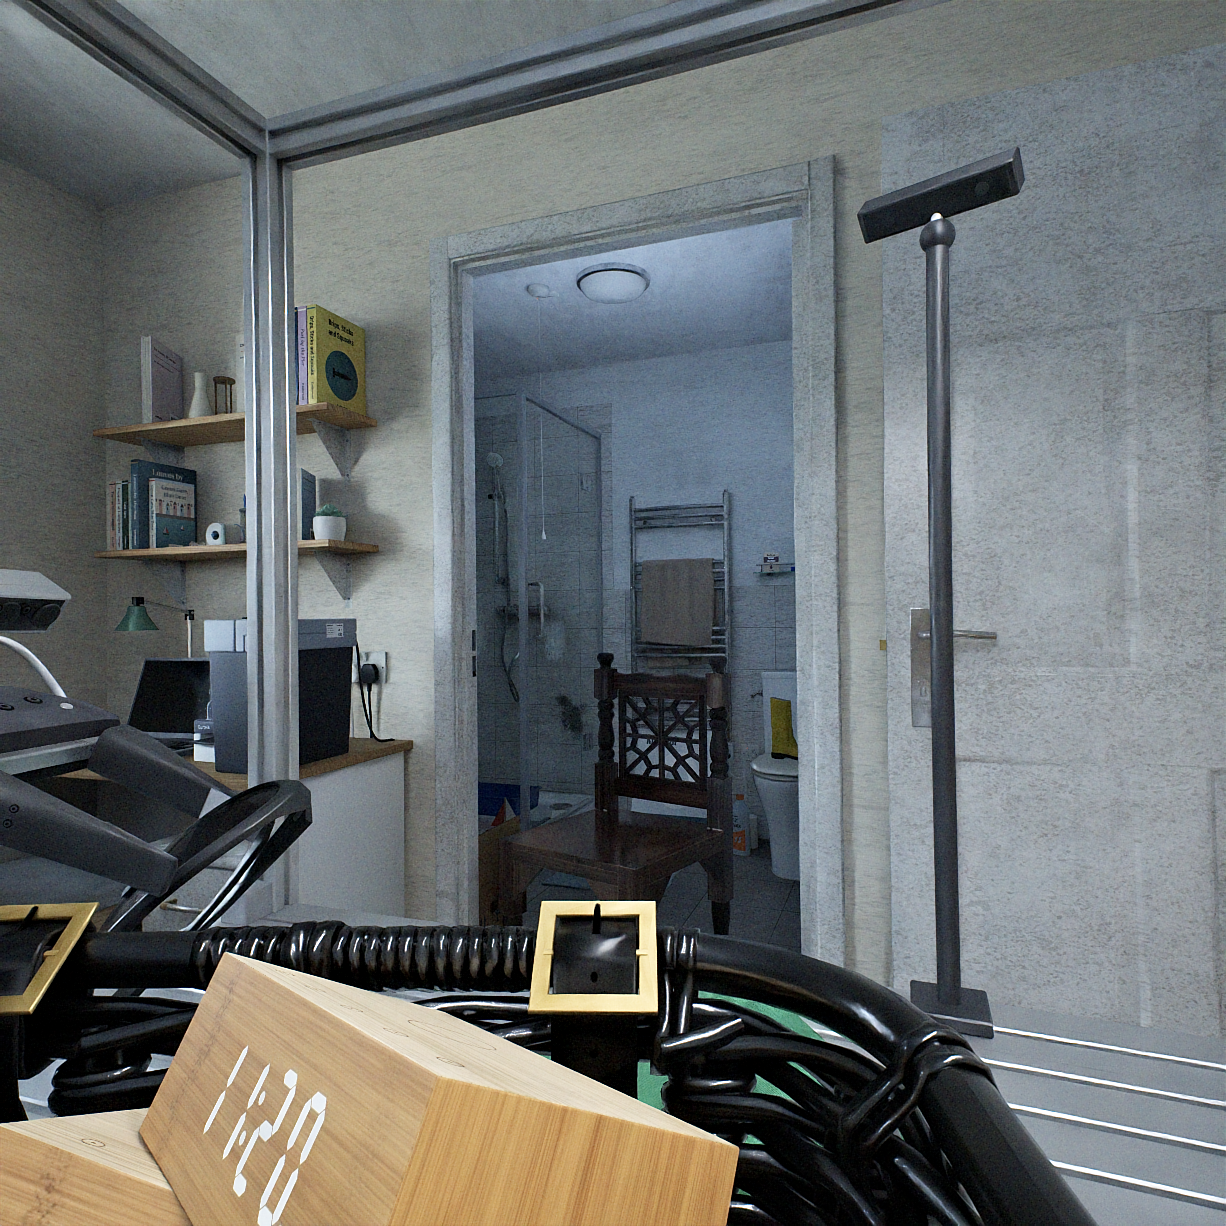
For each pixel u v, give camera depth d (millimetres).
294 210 2270
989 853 1441
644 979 239
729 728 3767
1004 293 1437
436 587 2086
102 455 2515
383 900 2005
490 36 1794
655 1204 140
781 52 1795
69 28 735
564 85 807
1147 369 1367
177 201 2423
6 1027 241
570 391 4151
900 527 1489
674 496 3951
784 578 3761
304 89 1967
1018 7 1632
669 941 254
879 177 1721
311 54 1849
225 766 1682
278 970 205
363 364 2166
